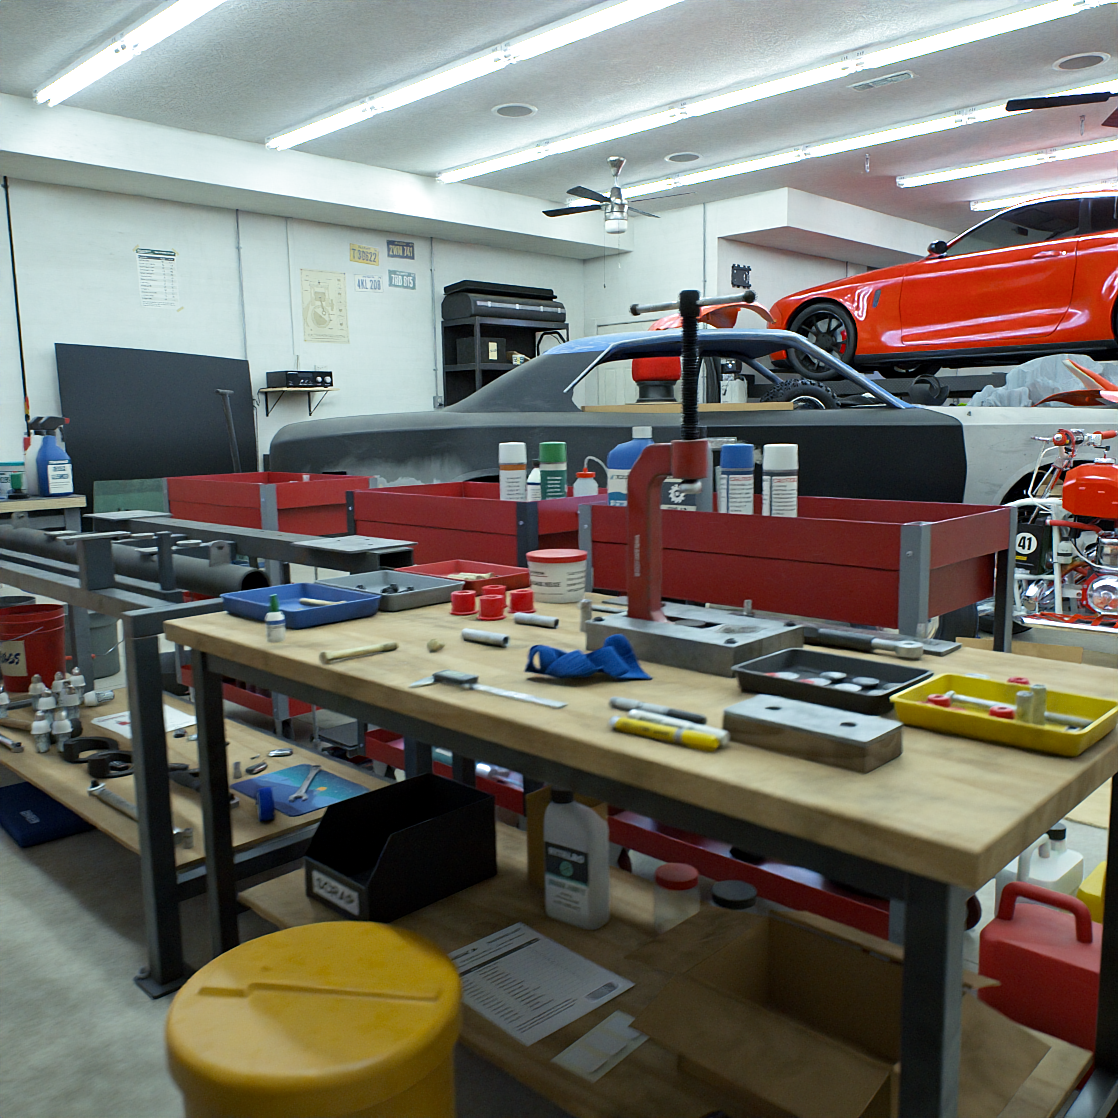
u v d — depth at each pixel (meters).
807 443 4.951
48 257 6.953
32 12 4.878
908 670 1.281
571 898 1.746
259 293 8.096
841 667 1.345
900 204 9.802
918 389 6.617
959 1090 1.122
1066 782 0.962
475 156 7.711
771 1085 1.141
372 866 1.986
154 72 5.741
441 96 6.263
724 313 5.961
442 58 5.604
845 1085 1.121
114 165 6.539
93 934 2.194
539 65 5.744
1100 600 4.009
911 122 6.964
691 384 1.446
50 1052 1.783
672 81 6.063
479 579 2.146
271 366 8.227
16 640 3.397
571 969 1.613
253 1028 1.171
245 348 8.020
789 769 1.007
